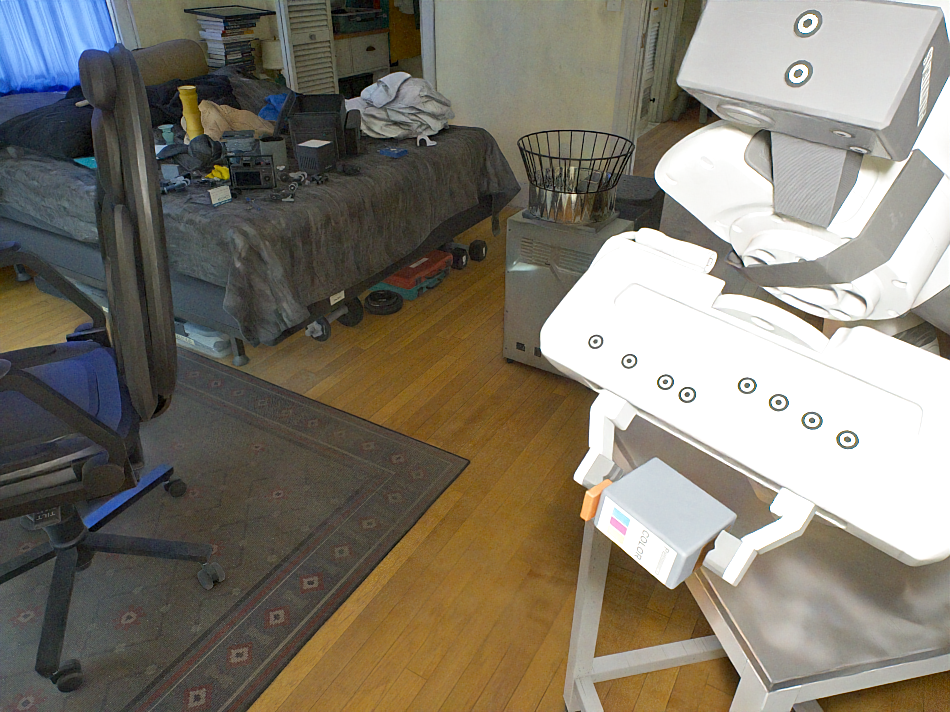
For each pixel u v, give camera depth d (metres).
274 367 2.465
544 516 1.822
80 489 1.203
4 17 3.030
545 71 3.528
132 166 1.091
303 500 1.866
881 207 0.274
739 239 0.337
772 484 0.305
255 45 4.278
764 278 0.336
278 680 1.414
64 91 3.364
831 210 0.257
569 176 2.296
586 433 2.133
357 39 4.787
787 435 0.282
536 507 1.851
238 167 2.238
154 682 1.404
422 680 1.414
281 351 2.562
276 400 2.277
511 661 1.452
